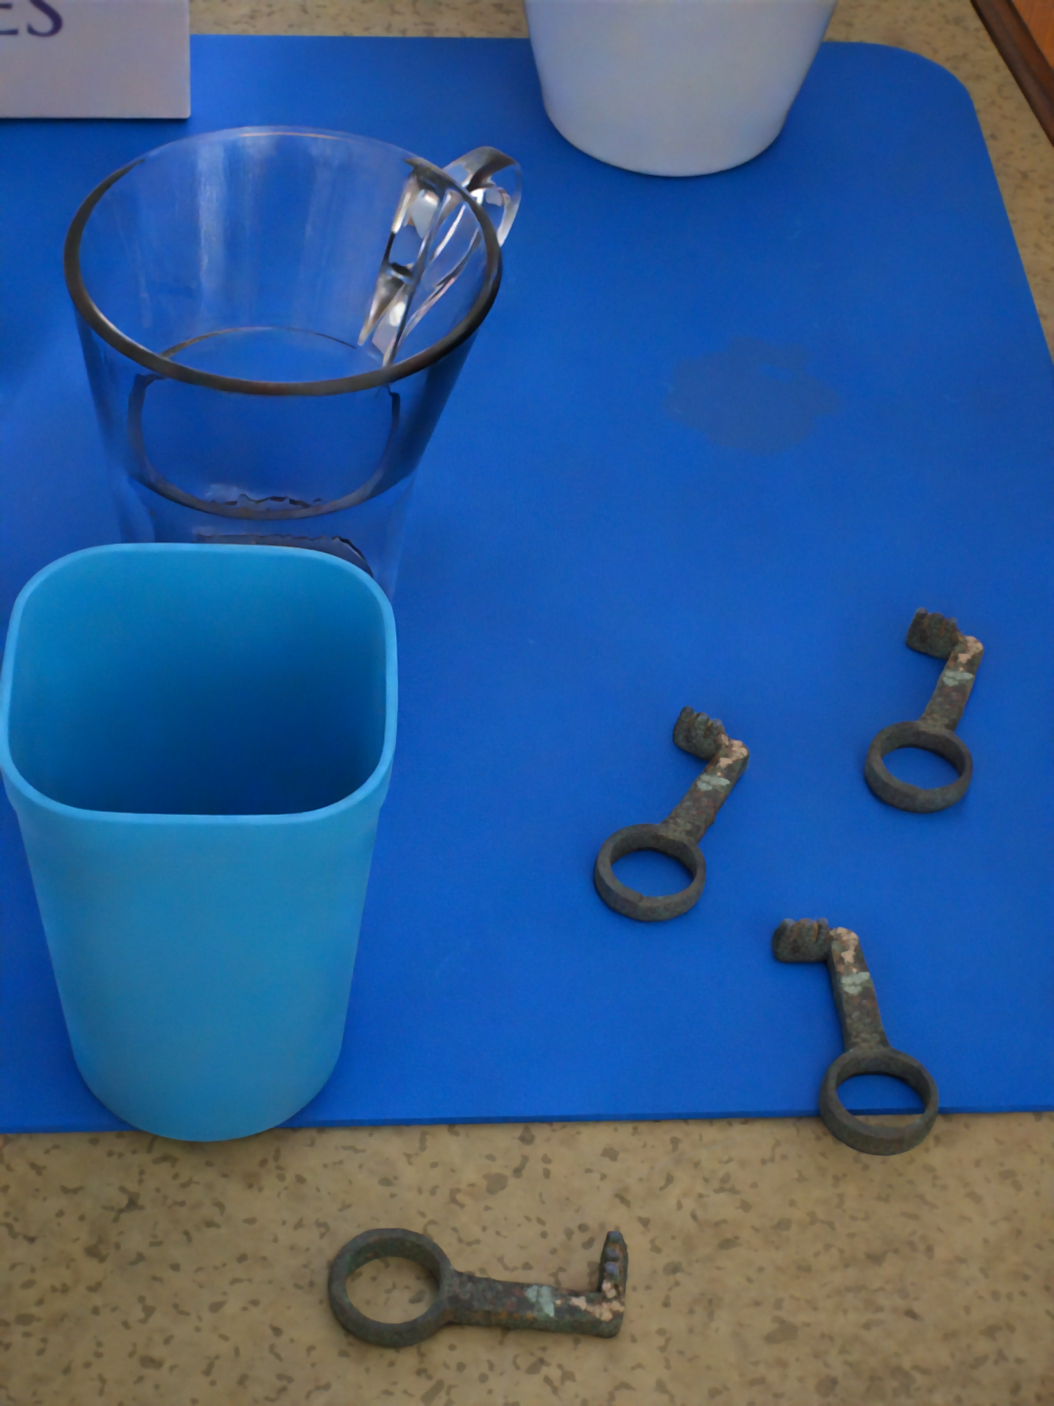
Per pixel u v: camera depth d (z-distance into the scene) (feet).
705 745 2.004
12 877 1.908
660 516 2.188
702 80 2.378
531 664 2.072
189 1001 1.641
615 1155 1.794
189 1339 1.687
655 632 2.102
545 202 2.452
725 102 2.405
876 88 2.598
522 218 2.435
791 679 2.076
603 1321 1.691
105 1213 1.743
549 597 2.120
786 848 1.965
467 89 2.560
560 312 2.351
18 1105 1.783
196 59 2.568
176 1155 1.775
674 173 2.473
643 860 1.950
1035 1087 1.837
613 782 1.997
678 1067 1.832
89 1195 1.752
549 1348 1.697
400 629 2.089
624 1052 1.838
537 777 1.997
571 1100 1.810
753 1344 1.707
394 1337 1.679
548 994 1.866
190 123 2.501
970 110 2.583
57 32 2.424
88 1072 1.749
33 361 2.270
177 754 1.757
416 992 1.861
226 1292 1.710
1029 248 2.462
